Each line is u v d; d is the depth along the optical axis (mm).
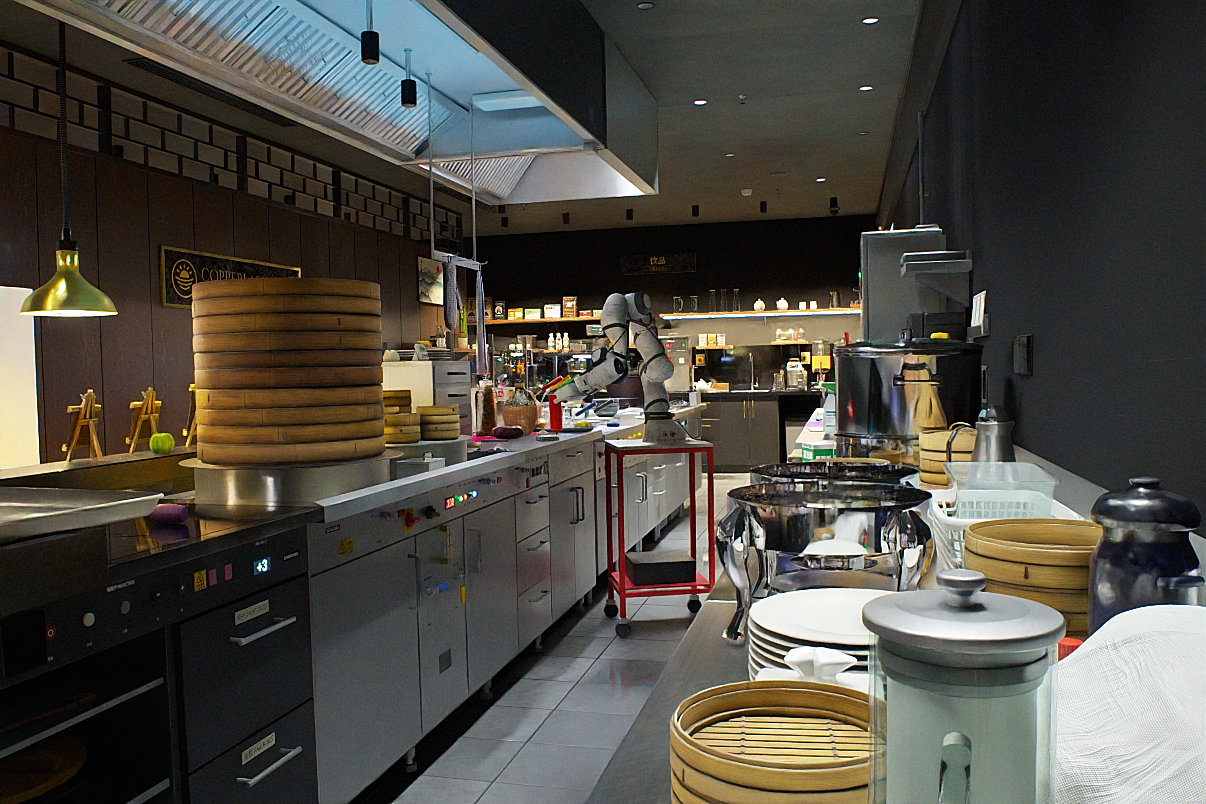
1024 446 2216
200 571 1851
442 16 2880
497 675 3784
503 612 3513
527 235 11764
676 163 7854
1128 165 1364
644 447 4255
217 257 6087
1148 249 1281
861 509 1168
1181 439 1163
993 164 2609
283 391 2492
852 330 10872
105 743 1828
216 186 6103
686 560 4370
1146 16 1260
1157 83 1225
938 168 4120
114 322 5231
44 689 1685
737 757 682
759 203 9904
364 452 2636
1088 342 1615
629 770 851
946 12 3296
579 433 4493
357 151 7153
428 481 2778
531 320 11547
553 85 3872
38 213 4719
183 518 1994
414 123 4596
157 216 5572
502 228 11309
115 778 1787
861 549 1170
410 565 2769
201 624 1852
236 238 6316
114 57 4848
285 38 3432
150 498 1618
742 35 4792
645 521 6000
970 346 2333
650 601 4933
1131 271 1361
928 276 3201
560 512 4226
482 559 3317
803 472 1714
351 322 2596
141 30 2958
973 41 2940
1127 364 1389
